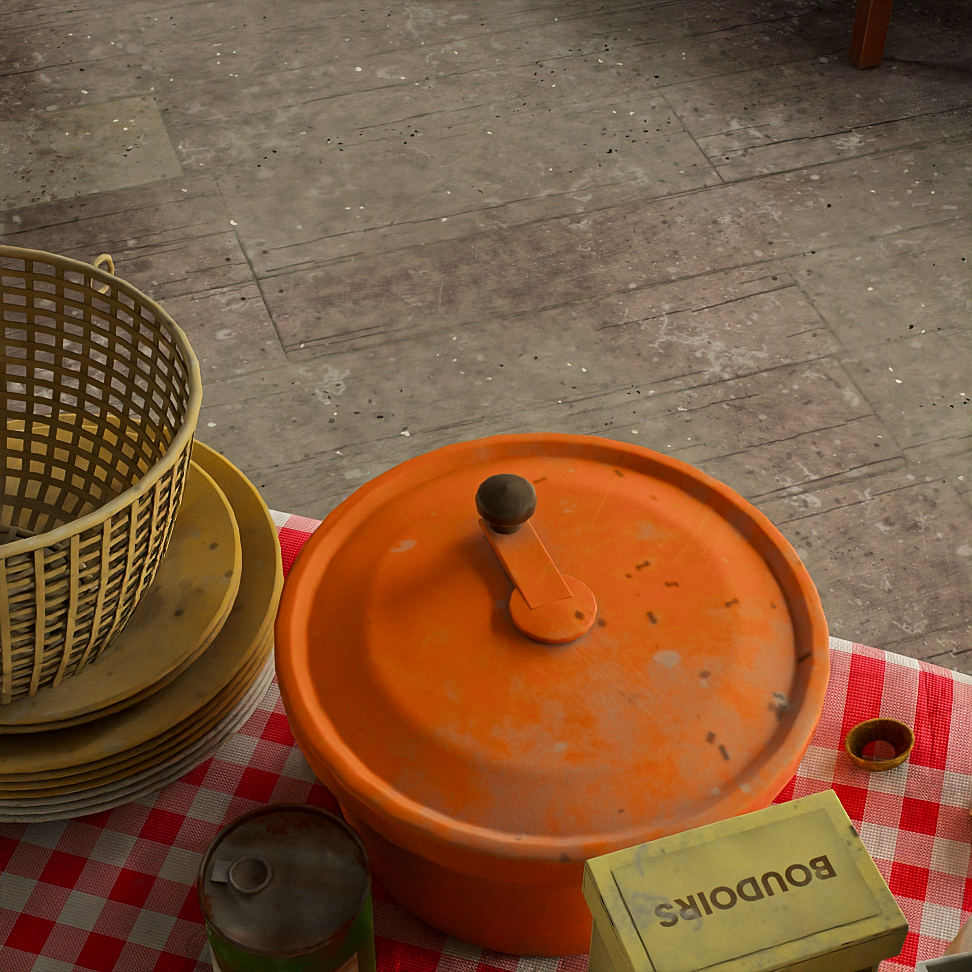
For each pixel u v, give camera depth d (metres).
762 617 0.840
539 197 2.517
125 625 0.918
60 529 0.756
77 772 0.863
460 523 0.872
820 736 0.942
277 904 0.758
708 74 2.733
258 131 2.618
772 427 2.207
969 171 2.572
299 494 2.120
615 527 0.871
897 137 2.625
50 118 2.632
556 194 2.522
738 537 0.879
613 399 2.237
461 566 0.851
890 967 0.859
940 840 0.903
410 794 0.776
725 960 0.661
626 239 2.456
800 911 0.676
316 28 2.807
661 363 2.285
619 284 2.390
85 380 0.931
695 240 2.456
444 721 0.791
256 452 2.167
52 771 0.862
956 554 2.068
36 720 0.862
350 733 0.796
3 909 0.875
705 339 2.317
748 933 0.669
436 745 0.784
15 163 2.557
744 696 0.807
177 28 2.801
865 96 2.696
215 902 0.758
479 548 0.860
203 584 0.927
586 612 0.824
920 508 2.117
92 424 1.016
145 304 0.880
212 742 0.908
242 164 2.564
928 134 2.631
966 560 2.062
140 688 0.876
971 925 0.667
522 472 0.903
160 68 2.726
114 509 0.769
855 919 0.674
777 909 0.676
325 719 0.802
